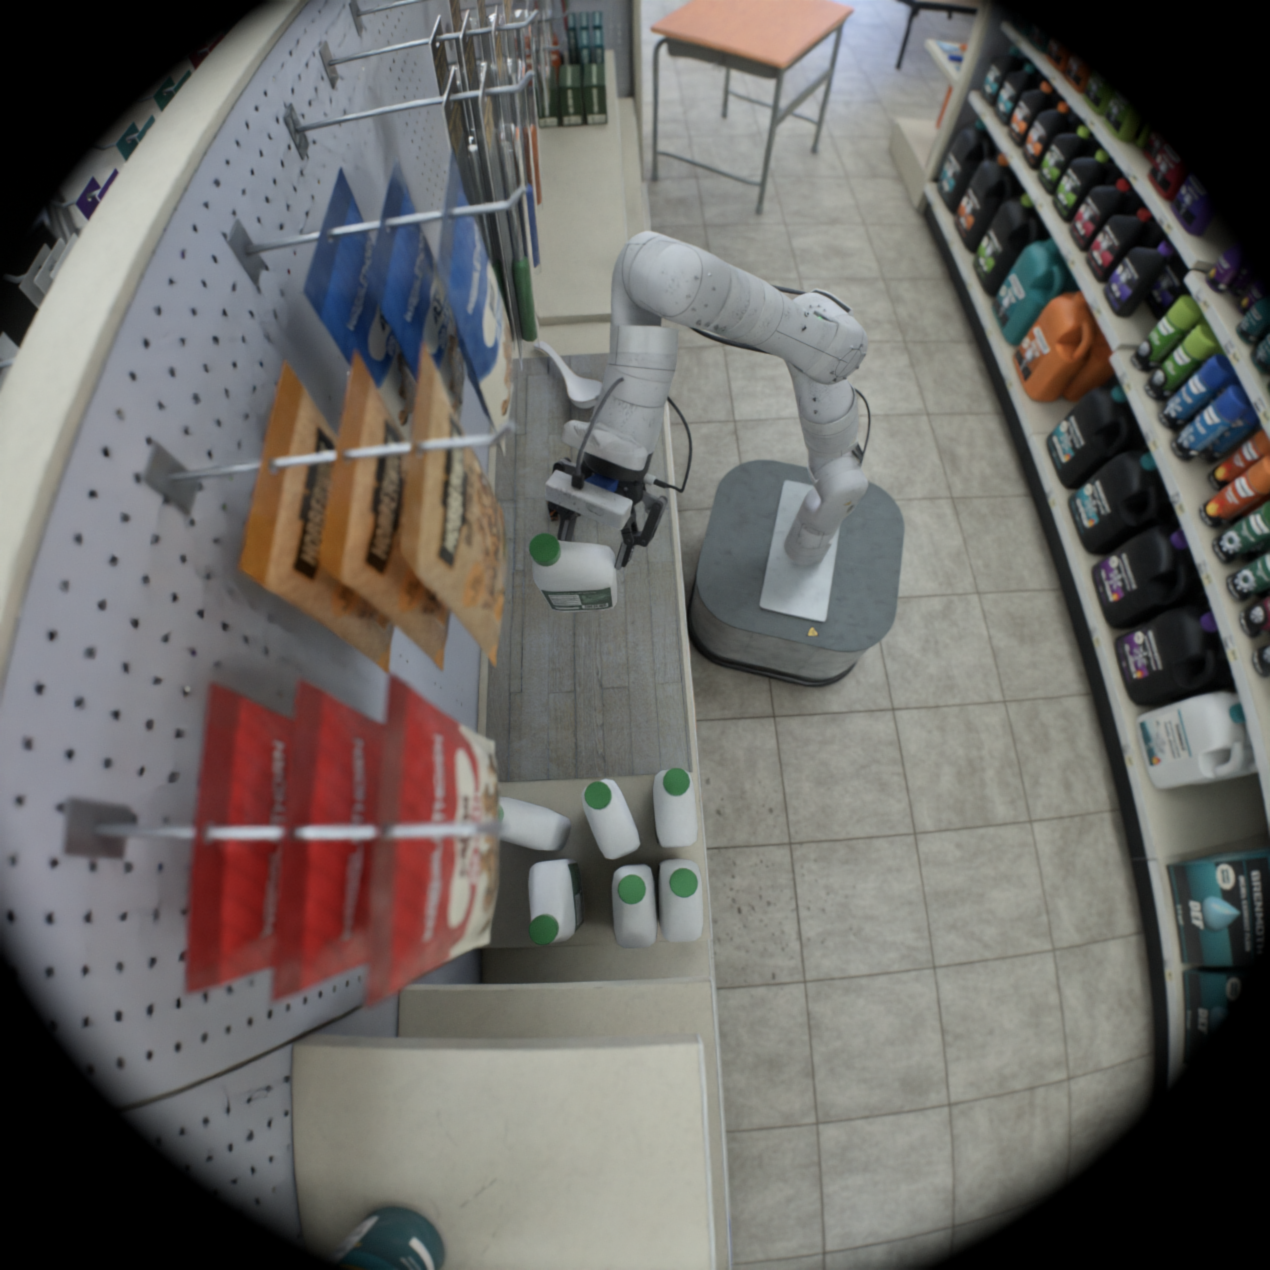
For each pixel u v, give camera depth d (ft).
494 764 1.411
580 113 5.103
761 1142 4.159
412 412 1.799
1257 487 3.558
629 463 2.009
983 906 4.710
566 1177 1.254
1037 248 5.519
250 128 1.329
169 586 1.115
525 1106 1.312
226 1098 1.087
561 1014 2.001
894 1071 4.303
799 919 4.732
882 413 6.437
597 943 2.956
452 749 1.104
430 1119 1.301
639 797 3.202
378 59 2.120
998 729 5.220
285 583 1.138
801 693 5.380
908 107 8.632
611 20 5.636
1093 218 4.741
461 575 1.239
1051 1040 4.310
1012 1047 4.313
